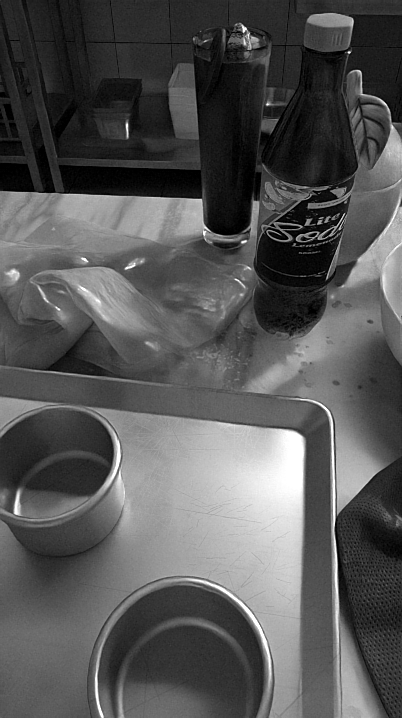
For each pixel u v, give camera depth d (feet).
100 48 7.955
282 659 0.933
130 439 1.251
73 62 8.137
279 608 0.991
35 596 1.011
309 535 1.074
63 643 0.955
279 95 7.405
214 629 0.953
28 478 1.167
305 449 1.224
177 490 1.159
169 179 7.806
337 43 0.947
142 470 1.194
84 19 7.690
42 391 1.330
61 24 7.582
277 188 1.123
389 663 0.922
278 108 7.466
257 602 0.999
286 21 7.463
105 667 0.814
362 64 7.770
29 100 7.320
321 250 1.210
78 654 0.943
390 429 1.272
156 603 0.884
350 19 0.951
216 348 1.462
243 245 1.783
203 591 0.856
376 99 1.357
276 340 1.480
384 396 1.340
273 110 7.474
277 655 0.938
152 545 1.076
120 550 1.070
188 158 6.863
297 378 1.385
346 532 1.020
